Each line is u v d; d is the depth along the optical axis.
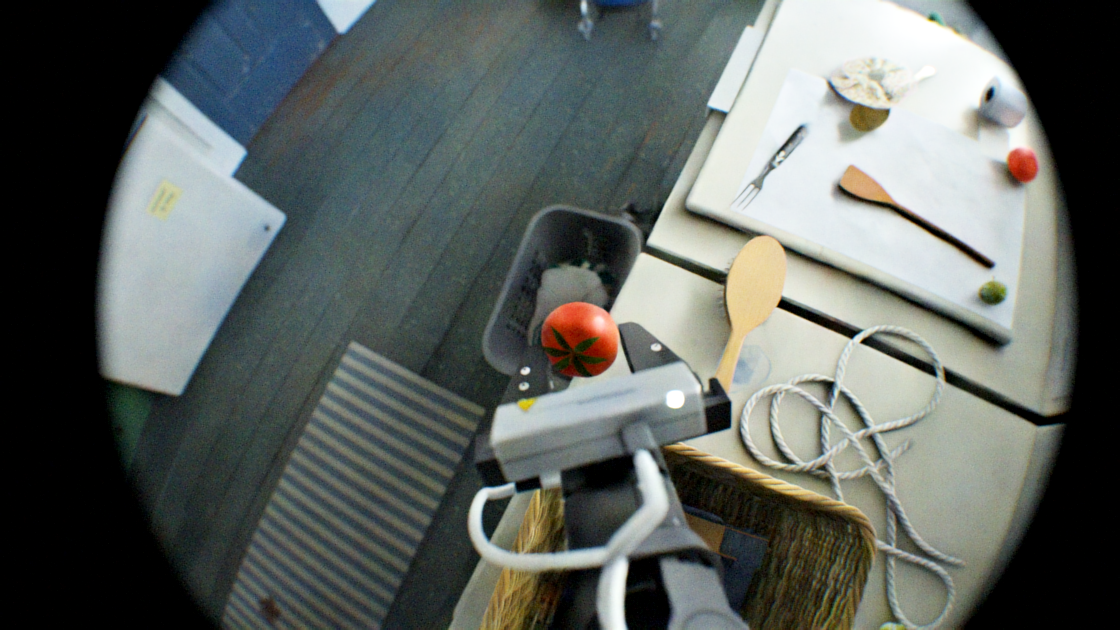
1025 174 0.525
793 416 0.527
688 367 0.266
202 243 1.472
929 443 0.497
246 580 1.382
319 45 2.118
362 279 1.700
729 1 1.949
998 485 0.468
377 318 1.641
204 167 1.363
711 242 0.606
